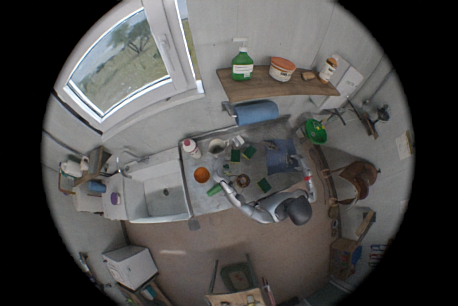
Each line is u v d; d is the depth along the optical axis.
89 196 0.587
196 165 0.853
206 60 0.345
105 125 0.386
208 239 1.369
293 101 0.741
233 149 0.854
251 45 0.310
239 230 1.416
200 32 0.223
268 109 0.587
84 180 0.379
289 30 0.222
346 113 0.955
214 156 0.846
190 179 0.816
